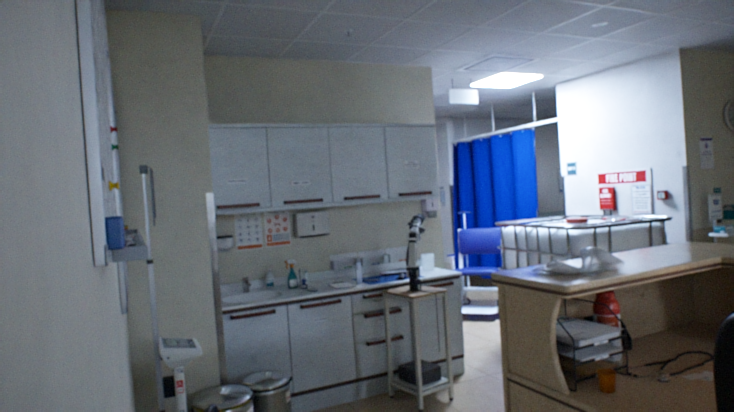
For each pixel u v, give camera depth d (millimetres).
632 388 1840
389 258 4586
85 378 517
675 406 1667
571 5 3427
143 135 3012
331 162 4073
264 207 4003
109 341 990
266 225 4202
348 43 3967
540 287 1879
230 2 2997
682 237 4835
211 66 4030
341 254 4474
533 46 4402
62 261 420
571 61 5038
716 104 4964
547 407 1912
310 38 3784
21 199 276
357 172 4166
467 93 5511
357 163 4167
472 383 4083
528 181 6786
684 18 3839
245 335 3539
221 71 4063
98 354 704
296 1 3054
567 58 4905
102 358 771
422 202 4781
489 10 3432
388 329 3881
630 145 5275
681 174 4802
